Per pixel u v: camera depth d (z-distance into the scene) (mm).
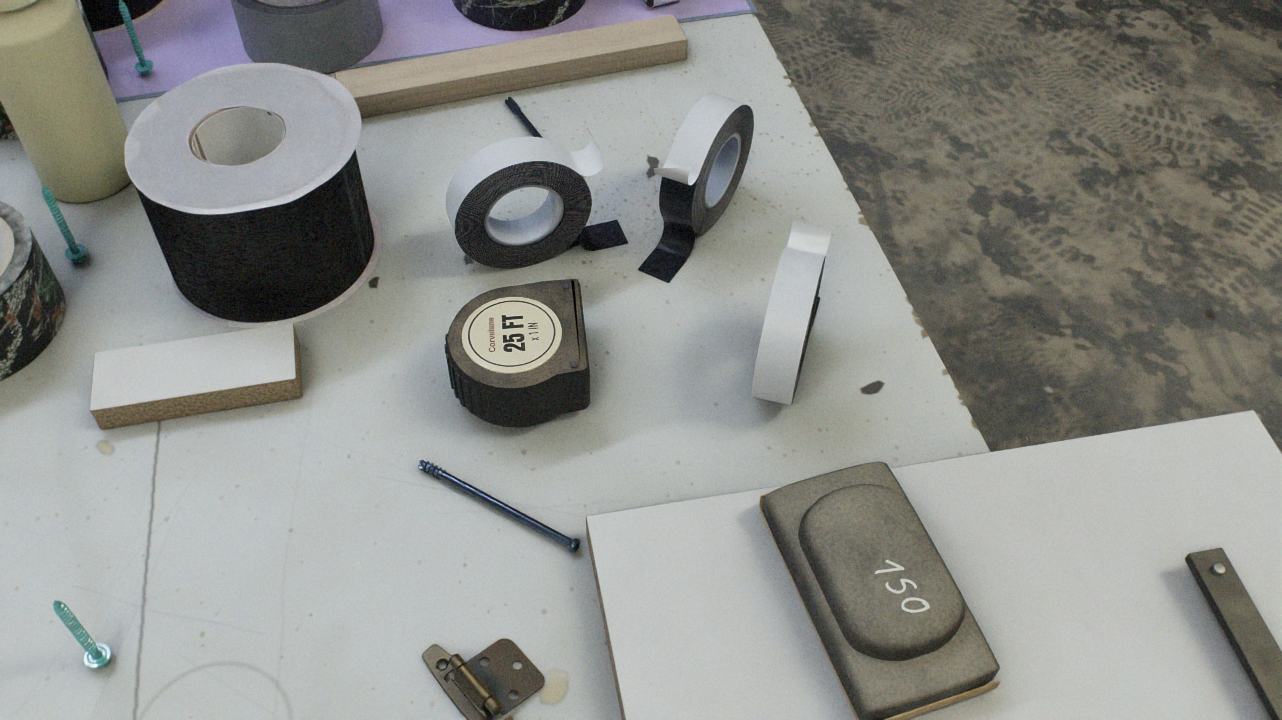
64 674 557
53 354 680
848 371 684
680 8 906
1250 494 614
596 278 726
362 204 705
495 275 726
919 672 524
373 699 553
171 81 838
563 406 645
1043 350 1667
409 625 578
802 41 2112
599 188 777
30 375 670
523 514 612
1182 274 1768
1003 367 1646
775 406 667
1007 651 555
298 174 646
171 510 616
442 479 627
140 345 685
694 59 867
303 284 686
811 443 652
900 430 659
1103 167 1916
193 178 642
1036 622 565
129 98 825
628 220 759
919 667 525
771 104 836
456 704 551
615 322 704
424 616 581
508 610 584
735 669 547
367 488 627
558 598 589
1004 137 1958
